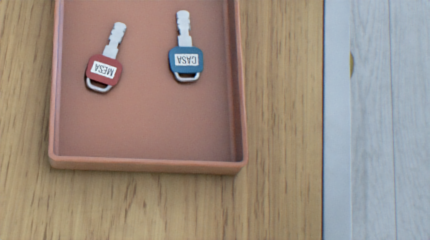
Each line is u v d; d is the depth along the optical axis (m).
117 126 0.466
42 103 0.474
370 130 1.342
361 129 1.343
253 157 0.463
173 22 0.495
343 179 0.463
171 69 0.478
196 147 0.462
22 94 0.476
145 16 0.496
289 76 0.485
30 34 0.493
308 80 0.484
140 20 0.495
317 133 0.470
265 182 0.457
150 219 0.447
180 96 0.475
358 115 1.353
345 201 0.458
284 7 0.504
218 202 0.452
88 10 0.497
